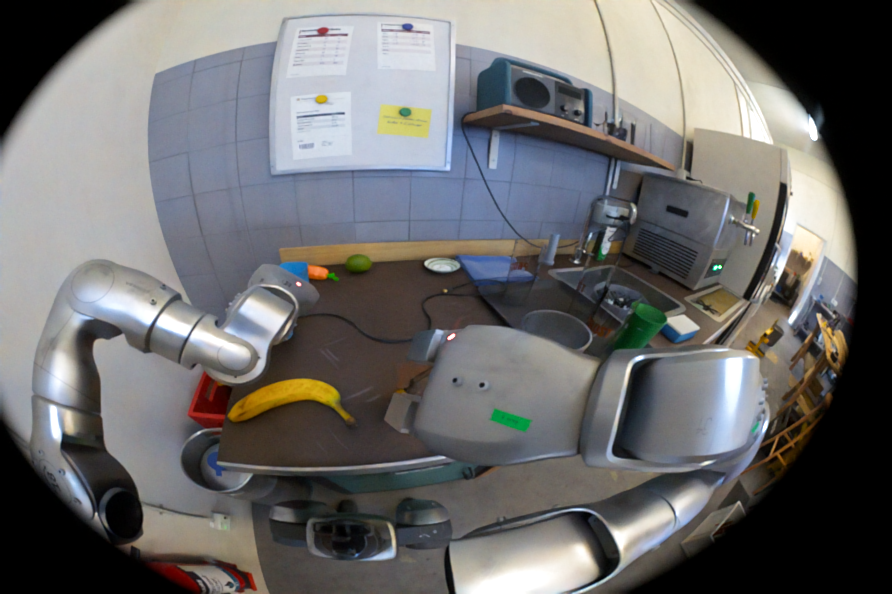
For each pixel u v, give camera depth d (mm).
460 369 119
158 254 565
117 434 226
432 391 122
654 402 52
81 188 226
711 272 611
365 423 288
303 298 269
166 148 445
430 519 258
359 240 752
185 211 570
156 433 358
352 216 706
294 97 464
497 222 807
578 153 704
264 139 525
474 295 579
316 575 242
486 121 534
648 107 596
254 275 261
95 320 99
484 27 399
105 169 285
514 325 492
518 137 649
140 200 454
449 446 97
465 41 434
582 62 481
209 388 720
